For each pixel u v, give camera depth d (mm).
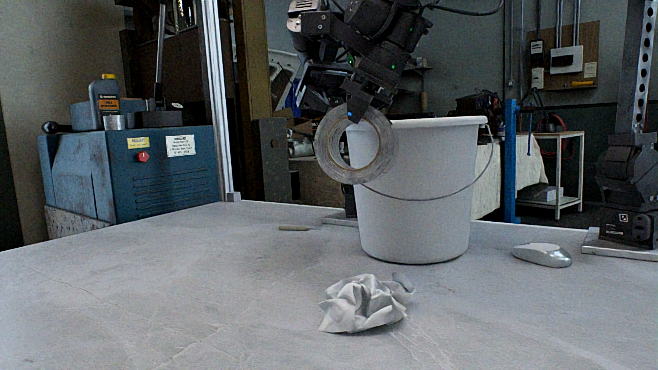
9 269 947
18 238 2387
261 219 1309
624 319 575
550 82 4668
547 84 4688
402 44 607
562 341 529
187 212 1485
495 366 485
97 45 2683
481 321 591
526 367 480
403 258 825
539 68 4660
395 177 793
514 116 3228
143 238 1157
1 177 2312
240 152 2090
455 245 832
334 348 543
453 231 821
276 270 844
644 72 803
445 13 5243
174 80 2282
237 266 882
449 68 5315
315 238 1061
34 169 2436
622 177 803
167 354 551
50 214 2168
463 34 5154
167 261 942
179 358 539
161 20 1683
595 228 956
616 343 518
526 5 4711
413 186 787
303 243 1023
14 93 2344
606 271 745
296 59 4543
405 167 782
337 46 734
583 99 4526
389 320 570
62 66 2529
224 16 2002
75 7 2572
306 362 514
